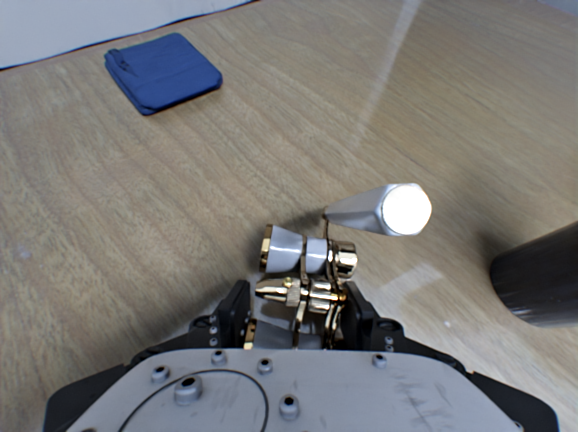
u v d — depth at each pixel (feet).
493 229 0.655
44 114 0.751
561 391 0.483
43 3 0.812
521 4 1.421
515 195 0.716
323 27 1.122
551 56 1.129
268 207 0.643
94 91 0.816
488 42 1.154
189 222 0.608
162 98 0.755
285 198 0.660
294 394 0.177
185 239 0.586
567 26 1.318
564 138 0.854
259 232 0.607
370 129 0.813
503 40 1.174
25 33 0.827
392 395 0.178
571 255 0.425
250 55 0.976
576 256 0.418
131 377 0.203
